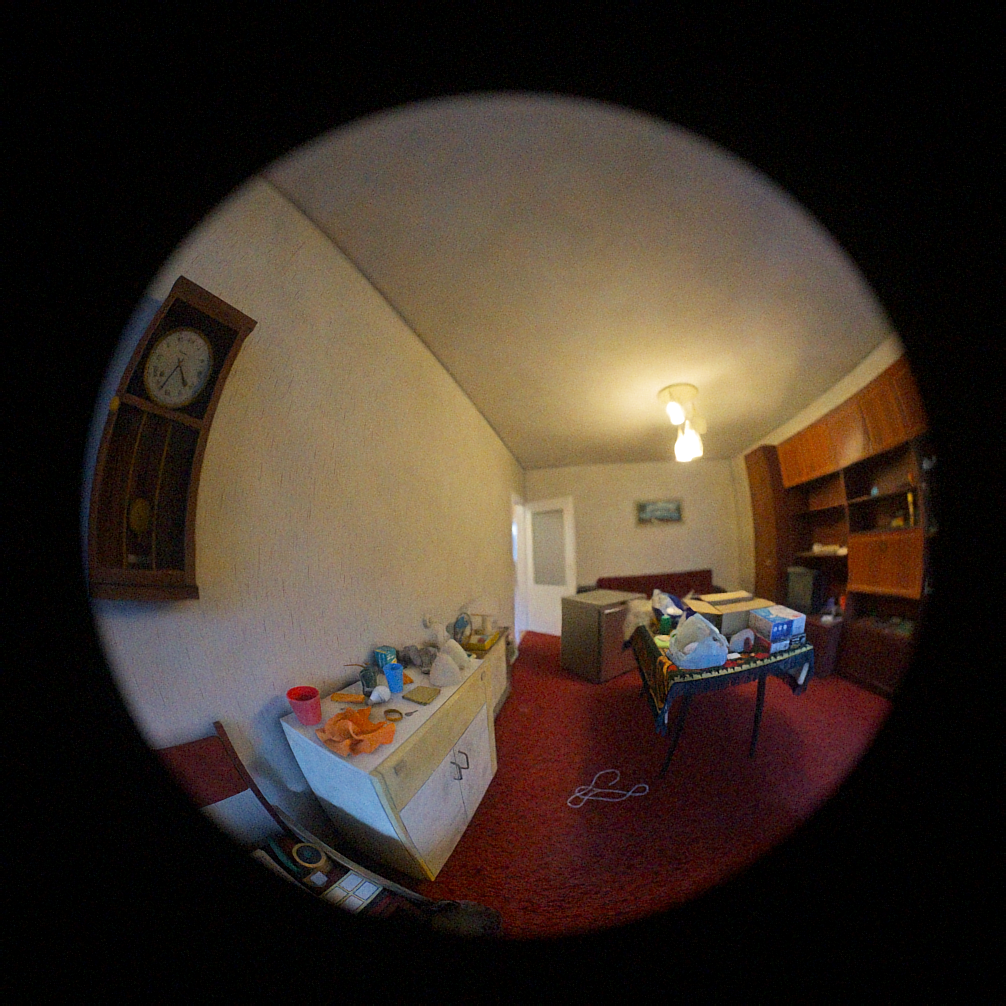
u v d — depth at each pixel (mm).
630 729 1401
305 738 429
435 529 1641
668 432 2918
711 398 2015
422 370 1505
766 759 595
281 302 510
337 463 901
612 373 1869
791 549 1872
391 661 973
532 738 1457
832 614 1099
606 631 2223
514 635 3347
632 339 1448
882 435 514
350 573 941
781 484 1984
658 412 2445
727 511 3650
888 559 516
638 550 3979
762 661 732
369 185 372
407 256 817
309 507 770
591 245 789
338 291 750
